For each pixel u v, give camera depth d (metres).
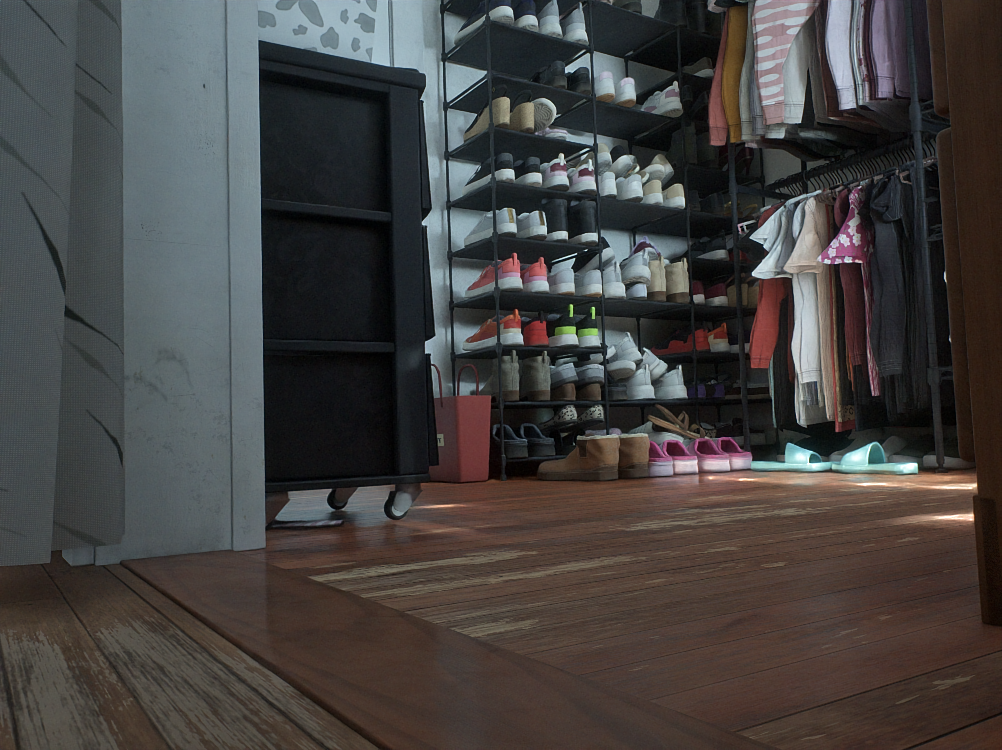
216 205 1.098
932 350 2.178
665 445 2.568
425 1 2.832
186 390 1.060
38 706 0.456
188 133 1.086
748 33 2.659
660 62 3.312
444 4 2.812
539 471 2.442
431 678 0.467
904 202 2.267
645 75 3.343
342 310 1.384
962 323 0.592
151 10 1.074
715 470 2.518
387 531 1.246
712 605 0.652
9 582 0.889
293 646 0.551
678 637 0.556
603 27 3.008
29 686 0.495
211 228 1.092
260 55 1.314
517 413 2.897
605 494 1.820
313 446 1.342
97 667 0.532
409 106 1.439
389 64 2.741
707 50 3.221
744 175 3.136
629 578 0.783
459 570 0.863
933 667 0.470
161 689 0.479
